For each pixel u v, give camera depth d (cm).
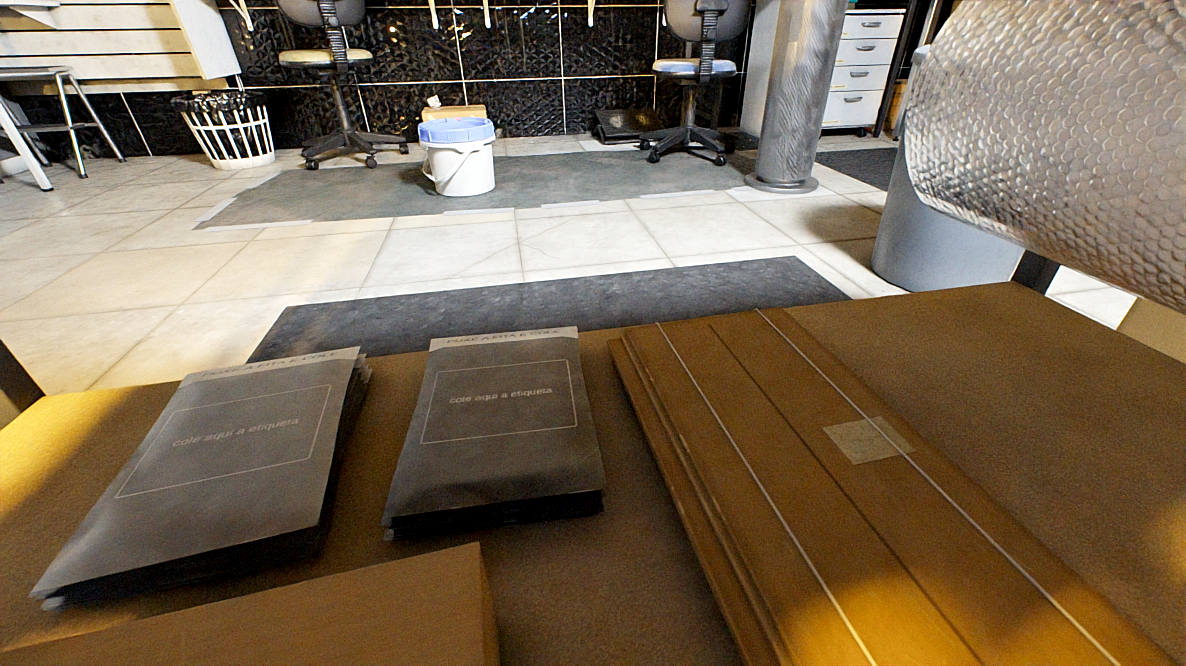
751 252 151.2
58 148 263.9
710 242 158.4
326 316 119.9
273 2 250.4
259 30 255.2
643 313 119.4
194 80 260.6
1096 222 38.7
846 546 36.5
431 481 42.2
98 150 267.8
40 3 219.5
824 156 255.7
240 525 38.9
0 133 224.4
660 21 290.6
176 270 144.4
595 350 67.2
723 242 158.3
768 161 203.0
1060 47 38.7
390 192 209.7
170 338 112.7
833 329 71.1
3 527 44.2
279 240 164.0
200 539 38.0
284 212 188.5
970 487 41.0
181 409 50.6
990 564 35.2
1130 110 34.3
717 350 58.5
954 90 47.2
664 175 228.4
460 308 122.5
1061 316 73.5
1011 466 49.0
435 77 282.2
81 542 37.6
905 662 29.9
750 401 50.6
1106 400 57.3
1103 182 36.7
